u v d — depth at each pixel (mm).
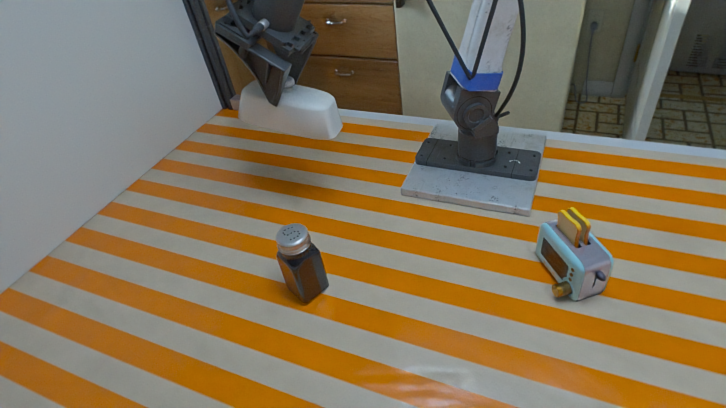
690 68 2609
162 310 618
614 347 503
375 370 516
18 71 650
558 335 522
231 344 564
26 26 650
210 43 943
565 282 546
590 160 755
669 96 2486
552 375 488
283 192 785
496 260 616
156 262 690
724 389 456
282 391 509
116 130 810
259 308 601
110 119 795
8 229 673
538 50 1834
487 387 486
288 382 517
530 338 523
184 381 533
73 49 716
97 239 748
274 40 558
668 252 593
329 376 517
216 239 714
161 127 900
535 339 522
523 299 564
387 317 568
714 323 511
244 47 558
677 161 727
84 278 682
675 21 1439
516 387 482
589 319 533
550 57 1833
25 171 681
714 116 2304
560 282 550
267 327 577
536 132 839
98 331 603
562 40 1774
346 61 2369
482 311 558
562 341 516
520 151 754
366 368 519
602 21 2338
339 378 513
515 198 683
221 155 899
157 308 622
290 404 497
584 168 741
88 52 739
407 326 554
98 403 524
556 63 1839
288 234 550
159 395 523
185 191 821
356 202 743
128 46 804
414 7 1921
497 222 671
